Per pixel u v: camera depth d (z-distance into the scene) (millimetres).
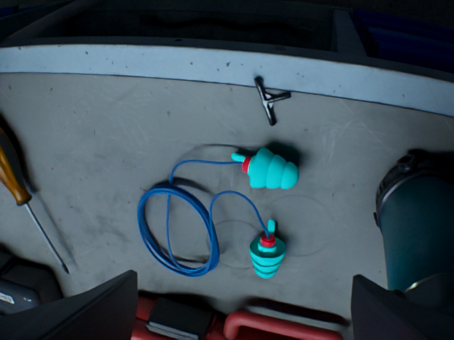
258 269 340
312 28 986
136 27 1098
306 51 292
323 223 332
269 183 294
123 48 302
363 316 111
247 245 362
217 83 298
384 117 277
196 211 331
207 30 1057
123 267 417
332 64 270
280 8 981
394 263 218
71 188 383
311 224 335
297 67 277
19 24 925
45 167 380
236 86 295
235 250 368
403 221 235
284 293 379
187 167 339
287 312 390
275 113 298
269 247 330
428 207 228
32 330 74
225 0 1005
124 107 326
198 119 316
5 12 933
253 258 334
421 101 264
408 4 967
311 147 303
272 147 311
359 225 324
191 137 325
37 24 427
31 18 967
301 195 325
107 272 428
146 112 324
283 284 374
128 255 406
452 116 262
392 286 209
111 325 106
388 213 261
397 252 221
